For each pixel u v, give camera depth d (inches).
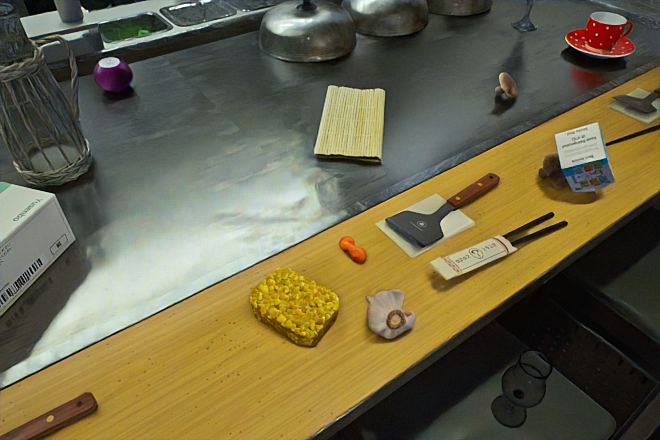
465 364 36.24
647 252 44.64
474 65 45.13
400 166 33.74
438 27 51.59
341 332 23.69
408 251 27.42
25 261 25.19
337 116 37.80
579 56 46.70
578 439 32.48
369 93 40.53
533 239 28.40
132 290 25.69
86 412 20.28
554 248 27.88
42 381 21.71
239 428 20.24
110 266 26.90
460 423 33.02
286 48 44.94
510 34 50.39
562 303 54.50
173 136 36.28
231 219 29.73
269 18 45.96
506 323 53.43
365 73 43.82
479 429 32.72
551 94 41.25
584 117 38.29
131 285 25.94
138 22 53.42
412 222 28.75
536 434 32.58
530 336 51.16
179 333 23.59
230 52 46.84
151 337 23.42
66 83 42.19
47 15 46.19
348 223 29.30
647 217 48.29
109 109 39.05
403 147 35.41
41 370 22.16
